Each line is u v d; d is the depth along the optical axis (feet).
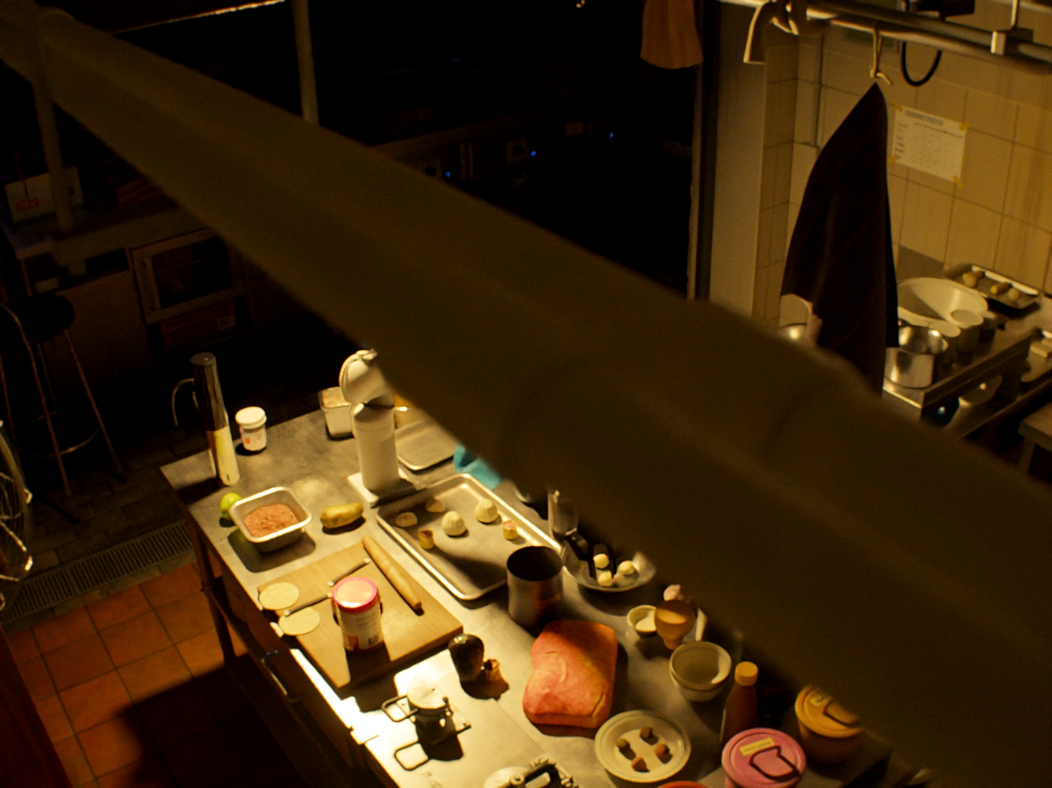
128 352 14.744
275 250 0.930
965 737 0.421
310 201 0.963
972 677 0.429
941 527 0.718
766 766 5.126
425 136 16.150
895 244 12.161
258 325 15.872
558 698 6.157
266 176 1.033
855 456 0.784
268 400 14.986
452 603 7.143
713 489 0.556
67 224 1.610
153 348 15.471
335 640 6.732
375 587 6.541
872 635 0.466
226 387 15.355
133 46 2.317
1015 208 10.576
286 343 16.505
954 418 8.519
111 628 10.853
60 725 9.602
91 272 14.221
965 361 8.258
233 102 1.739
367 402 7.988
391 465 8.118
